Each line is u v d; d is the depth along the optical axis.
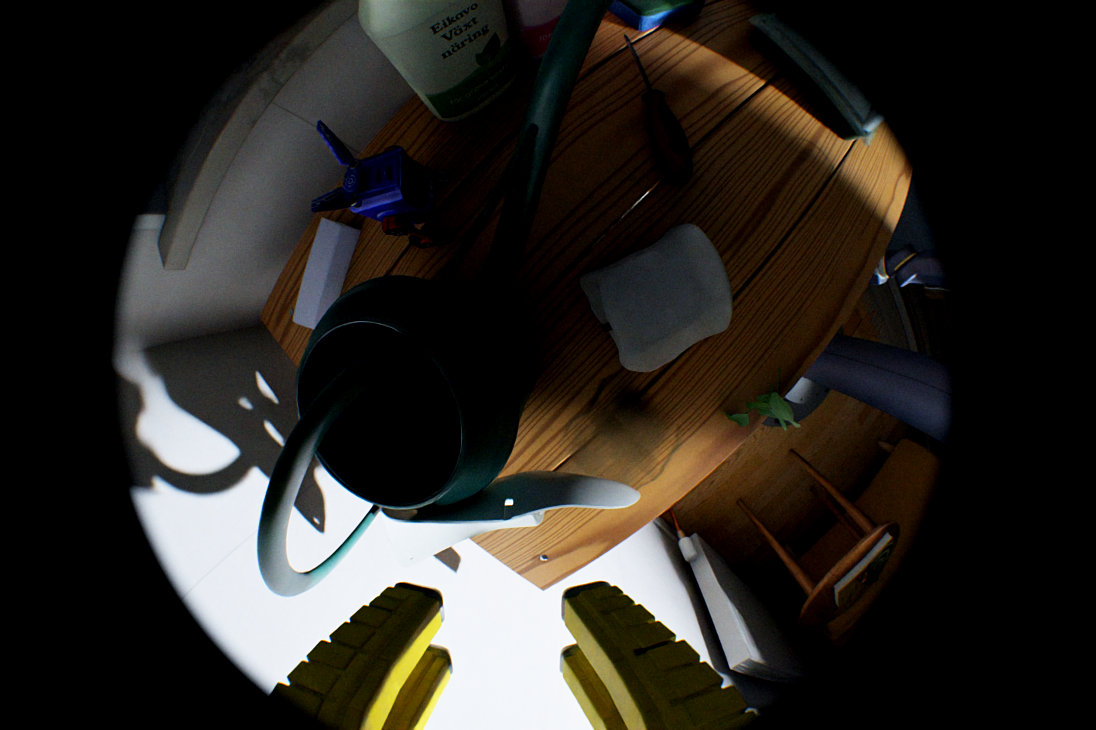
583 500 0.150
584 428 0.252
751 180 0.201
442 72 0.146
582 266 0.229
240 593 0.127
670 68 0.187
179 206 0.113
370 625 0.067
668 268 0.163
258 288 0.292
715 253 0.150
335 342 0.160
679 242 0.164
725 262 0.218
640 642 0.064
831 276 0.207
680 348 0.179
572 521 0.270
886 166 0.166
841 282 0.207
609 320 0.169
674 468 0.253
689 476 0.253
